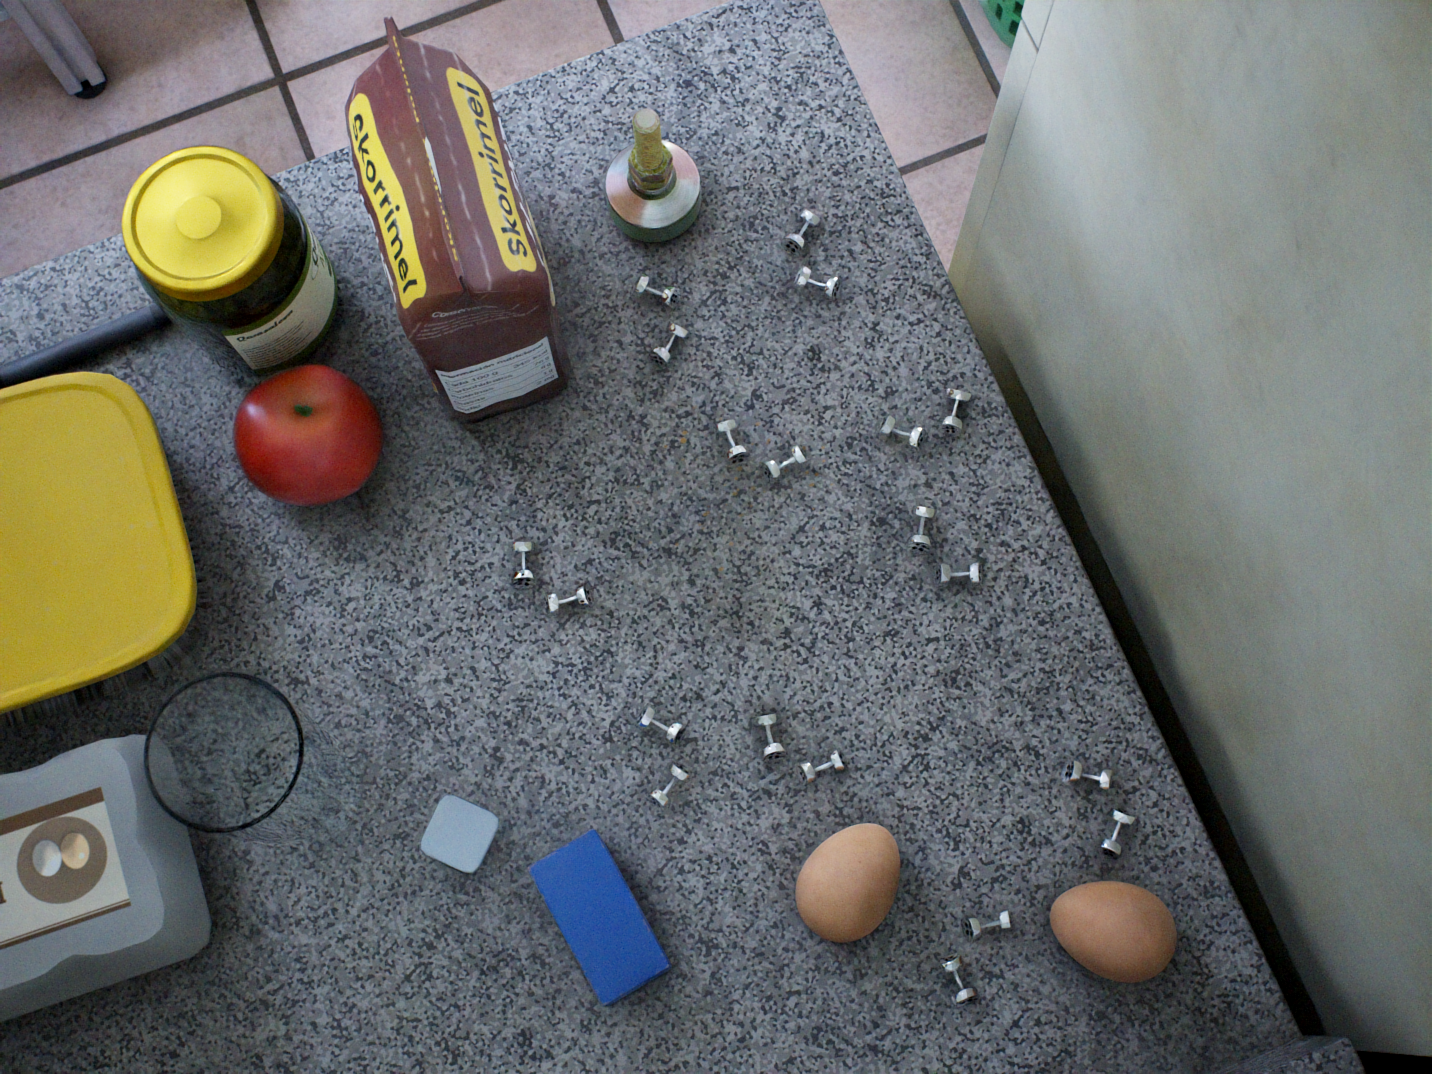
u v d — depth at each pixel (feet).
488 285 2.600
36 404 2.916
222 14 6.557
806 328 3.158
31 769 2.878
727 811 2.970
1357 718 2.382
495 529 3.080
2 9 5.860
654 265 3.186
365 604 3.052
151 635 2.824
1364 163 1.814
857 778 2.981
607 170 3.142
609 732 3.001
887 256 3.187
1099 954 2.798
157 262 2.775
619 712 3.008
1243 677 2.748
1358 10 1.716
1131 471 2.883
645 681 3.020
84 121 6.466
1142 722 2.999
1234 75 2.013
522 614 3.047
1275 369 2.208
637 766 2.988
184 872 2.806
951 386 3.132
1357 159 1.825
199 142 6.445
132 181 6.413
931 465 3.101
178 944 2.761
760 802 2.973
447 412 3.127
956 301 3.168
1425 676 2.134
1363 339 1.960
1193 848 2.952
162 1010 2.905
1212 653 2.844
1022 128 2.754
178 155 2.811
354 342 3.157
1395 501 2.035
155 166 2.808
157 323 3.135
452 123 2.671
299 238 2.901
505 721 3.006
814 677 3.019
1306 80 1.862
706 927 2.929
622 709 3.009
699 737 2.998
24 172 6.430
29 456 2.896
